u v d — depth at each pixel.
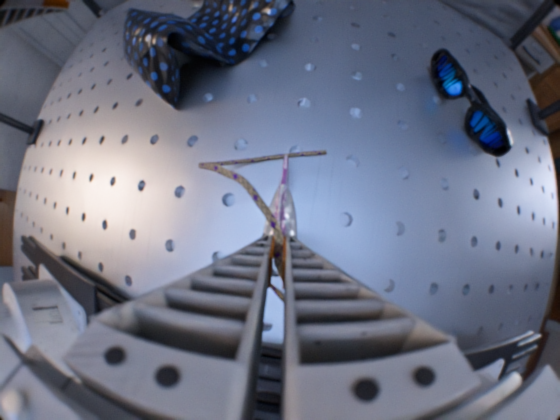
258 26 0.178
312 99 0.189
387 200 0.175
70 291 0.152
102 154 0.205
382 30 0.195
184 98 0.201
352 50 0.194
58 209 0.206
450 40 0.189
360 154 0.181
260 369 0.139
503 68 0.177
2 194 1.333
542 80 0.278
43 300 0.114
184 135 0.196
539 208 0.152
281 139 0.187
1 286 0.402
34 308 0.097
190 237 0.184
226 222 0.183
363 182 0.178
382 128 0.182
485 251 0.160
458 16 0.195
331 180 0.180
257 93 0.194
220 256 0.193
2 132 0.355
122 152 0.201
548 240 0.144
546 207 0.150
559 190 0.784
